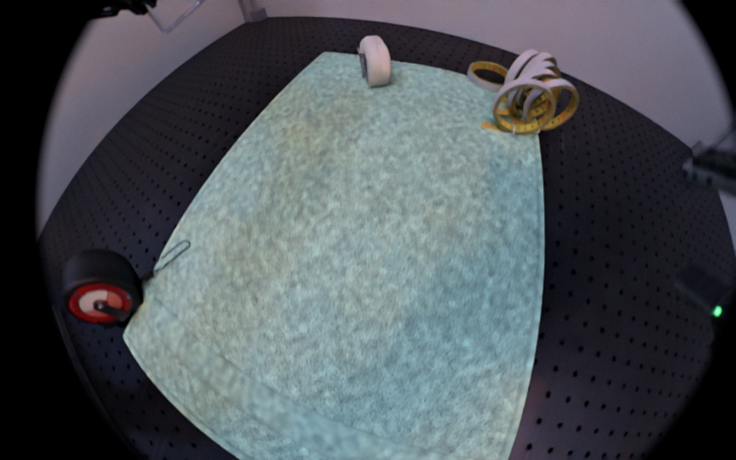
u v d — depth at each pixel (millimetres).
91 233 224
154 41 368
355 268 212
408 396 159
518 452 131
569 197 254
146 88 409
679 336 157
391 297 199
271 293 199
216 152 291
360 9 491
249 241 223
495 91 344
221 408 144
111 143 329
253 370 164
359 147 282
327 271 210
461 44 442
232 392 153
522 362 168
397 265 213
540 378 163
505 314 190
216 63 443
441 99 330
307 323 187
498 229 230
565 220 239
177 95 386
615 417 131
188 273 203
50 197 235
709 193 264
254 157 278
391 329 186
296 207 242
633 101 361
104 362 142
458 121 306
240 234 227
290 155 278
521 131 289
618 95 375
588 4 276
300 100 333
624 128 331
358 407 155
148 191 261
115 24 252
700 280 74
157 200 253
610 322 180
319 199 247
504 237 226
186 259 211
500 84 335
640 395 136
